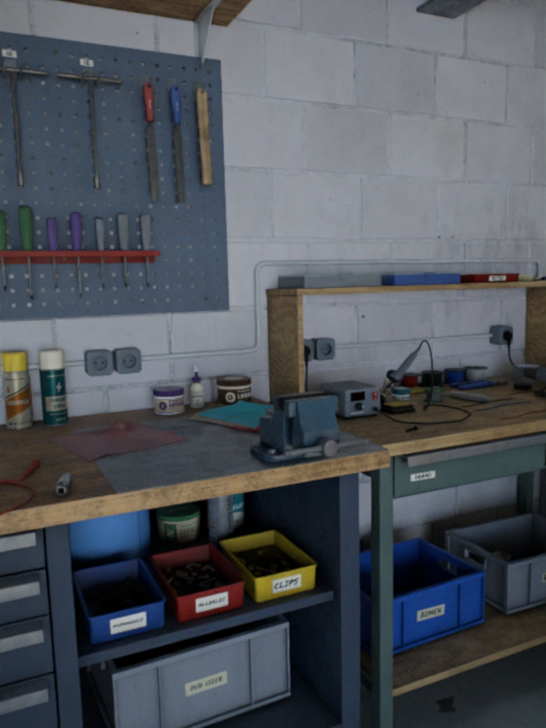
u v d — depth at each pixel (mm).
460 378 2259
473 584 1875
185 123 1817
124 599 1370
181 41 1785
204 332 1915
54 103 1644
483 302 2368
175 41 1778
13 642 1068
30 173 1639
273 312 1948
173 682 1388
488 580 2018
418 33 2111
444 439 1533
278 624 1486
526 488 2495
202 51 1773
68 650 1144
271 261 1963
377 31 2045
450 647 1787
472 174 2276
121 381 1825
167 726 1393
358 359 2163
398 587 2107
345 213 2074
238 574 1375
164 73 1754
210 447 1394
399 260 2165
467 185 2272
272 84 1914
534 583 1983
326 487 1408
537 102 2365
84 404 1789
